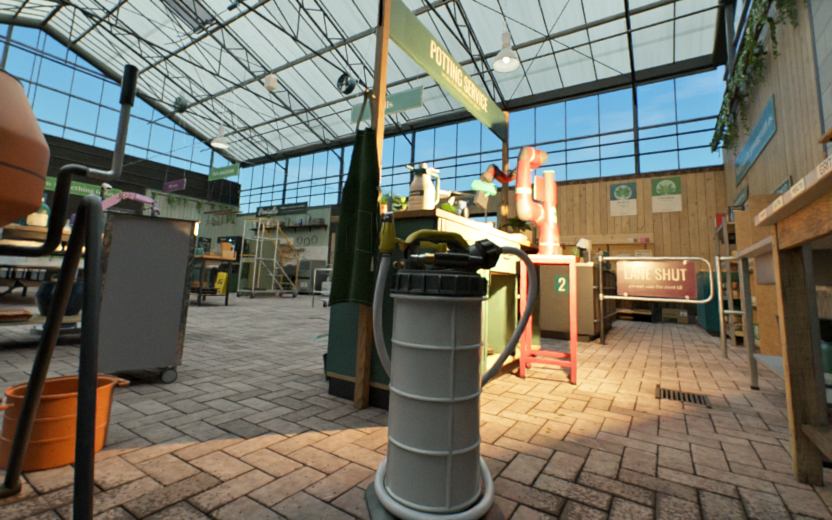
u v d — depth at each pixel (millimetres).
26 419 964
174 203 13668
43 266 5972
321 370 2456
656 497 1116
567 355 2652
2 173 714
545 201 2683
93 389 800
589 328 4145
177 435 1397
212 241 15047
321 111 11991
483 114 3131
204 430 1450
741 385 2534
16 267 5677
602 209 8375
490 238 2260
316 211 13313
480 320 1034
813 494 1167
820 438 1132
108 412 1287
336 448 1342
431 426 929
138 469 1152
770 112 4172
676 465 1324
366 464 1234
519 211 2609
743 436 1625
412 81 10035
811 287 1434
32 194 783
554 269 4428
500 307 2721
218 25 9749
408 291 986
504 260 2445
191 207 14423
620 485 1172
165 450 1277
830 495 1156
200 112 13565
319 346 3304
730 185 6767
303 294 12714
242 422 1540
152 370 2286
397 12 2131
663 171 7837
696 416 1858
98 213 916
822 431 1192
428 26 8484
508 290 2706
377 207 1740
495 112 3366
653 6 6971
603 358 3296
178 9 9722
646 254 7795
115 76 12497
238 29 9786
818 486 1215
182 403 1733
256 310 6345
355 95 10857
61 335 3341
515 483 1154
